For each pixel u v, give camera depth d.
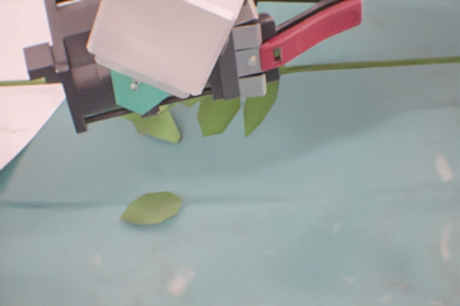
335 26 0.459
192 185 0.684
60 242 0.663
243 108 0.718
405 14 0.760
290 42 0.449
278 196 0.676
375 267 0.644
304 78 0.730
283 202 0.674
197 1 0.358
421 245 0.652
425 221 0.661
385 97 0.718
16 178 0.692
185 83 0.389
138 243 0.661
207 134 0.653
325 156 0.692
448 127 0.702
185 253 0.655
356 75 0.730
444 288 0.634
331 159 0.691
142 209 0.672
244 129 0.707
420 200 0.670
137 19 0.371
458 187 0.675
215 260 0.652
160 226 0.667
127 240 0.662
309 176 0.684
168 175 0.689
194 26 0.366
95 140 0.707
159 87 0.410
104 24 0.377
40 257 0.658
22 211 0.677
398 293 0.634
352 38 0.749
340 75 0.731
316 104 0.717
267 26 0.440
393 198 0.672
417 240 0.654
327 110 0.714
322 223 0.664
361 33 0.752
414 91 0.720
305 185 0.680
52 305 0.638
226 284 0.642
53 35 0.439
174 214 0.672
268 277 0.643
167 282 0.644
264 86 0.462
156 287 0.643
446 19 0.756
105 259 0.655
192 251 0.656
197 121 0.713
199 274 0.646
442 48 0.741
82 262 0.654
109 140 0.707
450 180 0.678
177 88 0.408
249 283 0.642
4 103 0.728
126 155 0.699
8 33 0.764
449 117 0.706
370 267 0.644
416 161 0.687
